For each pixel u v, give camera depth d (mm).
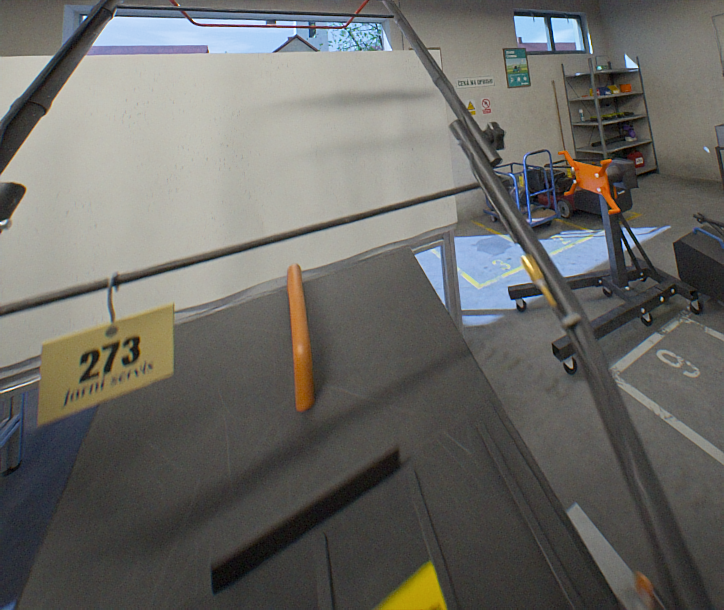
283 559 245
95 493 276
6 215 259
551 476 1200
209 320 429
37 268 776
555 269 328
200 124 966
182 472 291
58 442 1550
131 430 317
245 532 260
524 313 2108
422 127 1311
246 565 238
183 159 938
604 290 2181
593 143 4736
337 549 250
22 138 313
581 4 5519
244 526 262
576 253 2804
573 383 1569
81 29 435
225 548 252
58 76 375
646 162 5113
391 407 346
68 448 1514
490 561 246
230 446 309
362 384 365
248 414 334
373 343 411
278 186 1043
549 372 1645
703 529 1017
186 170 937
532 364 1705
